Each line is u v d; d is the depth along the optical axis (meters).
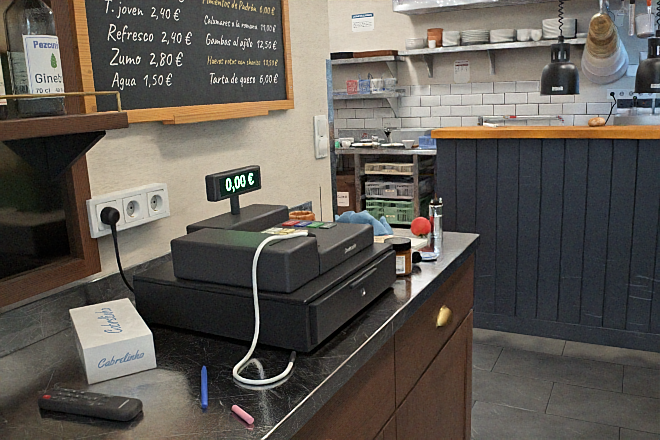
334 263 1.182
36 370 1.007
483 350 3.072
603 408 2.449
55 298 1.165
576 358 2.919
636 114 4.543
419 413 1.475
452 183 3.248
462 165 3.199
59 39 1.113
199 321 1.133
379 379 1.192
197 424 0.820
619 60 4.345
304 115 2.029
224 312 1.097
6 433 0.809
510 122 5.271
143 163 1.377
